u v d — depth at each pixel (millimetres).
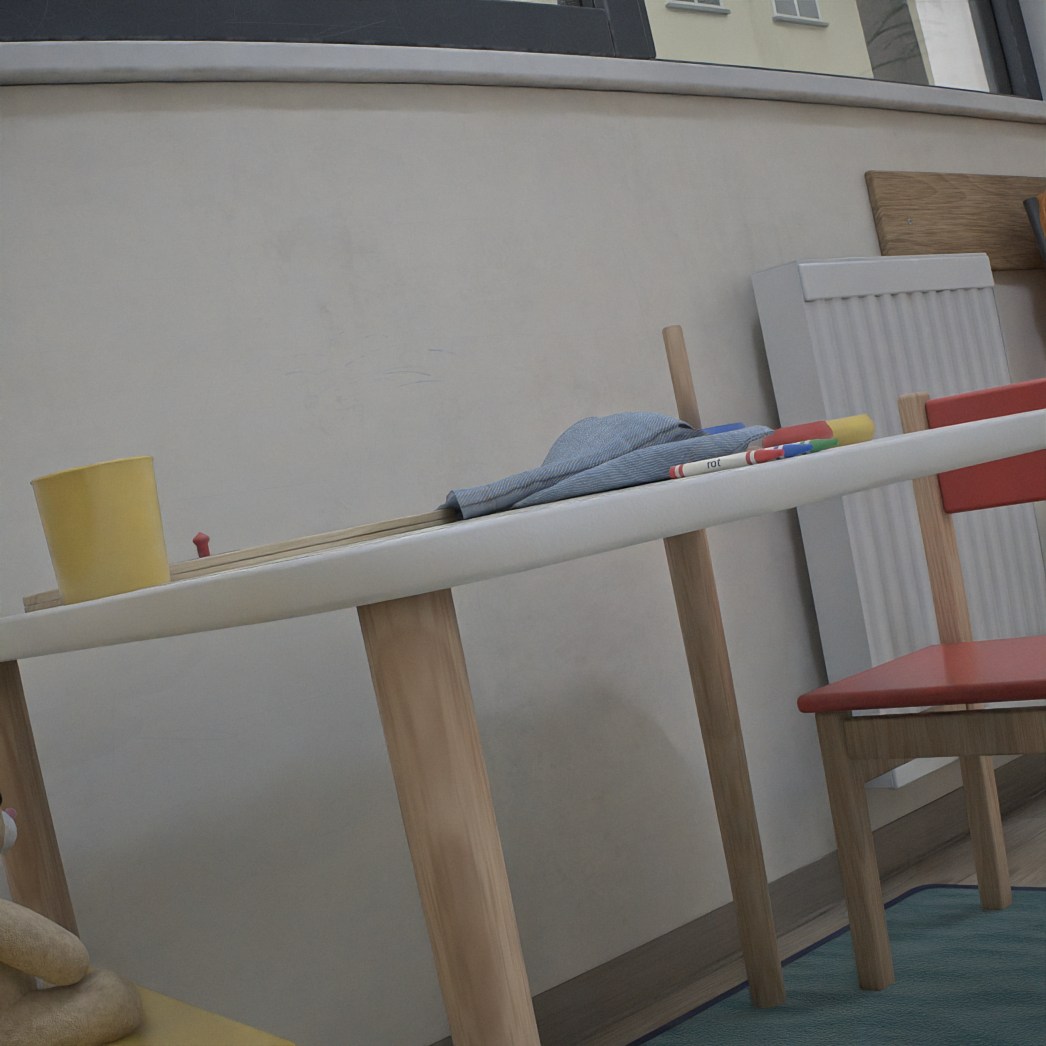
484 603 1533
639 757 1658
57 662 1242
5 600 1216
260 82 1396
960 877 1846
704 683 1499
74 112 1271
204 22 1443
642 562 1677
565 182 1638
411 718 687
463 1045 708
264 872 1356
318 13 1531
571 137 1648
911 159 2067
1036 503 2212
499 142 1581
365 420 1453
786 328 1758
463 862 694
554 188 1627
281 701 1378
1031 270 2255
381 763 1443
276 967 1357
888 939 1525
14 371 1229
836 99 1936
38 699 1229
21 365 1233
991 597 1937
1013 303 2212
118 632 792
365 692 1436
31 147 1244
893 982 1527
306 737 1392
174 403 1324
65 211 1263
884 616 1795
